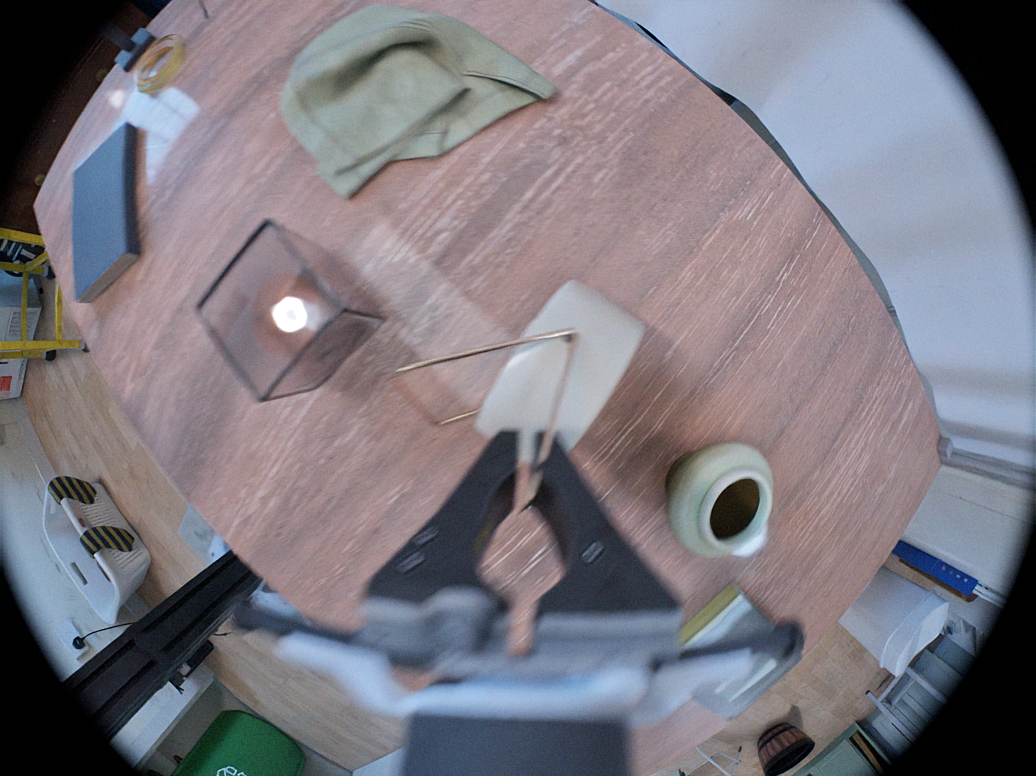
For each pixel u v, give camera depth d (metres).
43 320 0.935
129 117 0.237
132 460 0.992
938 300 0.209
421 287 0.262
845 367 0.272
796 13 0.136
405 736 0.060
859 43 0.120
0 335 0.696
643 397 0.270
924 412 0.278
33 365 0.948
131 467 0.994
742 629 0.268
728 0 0.163
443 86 0.232
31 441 0.920
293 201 0.254
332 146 0.240
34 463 0.891
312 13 0.237
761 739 1.124
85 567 0.842
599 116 0.253
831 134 0.200
